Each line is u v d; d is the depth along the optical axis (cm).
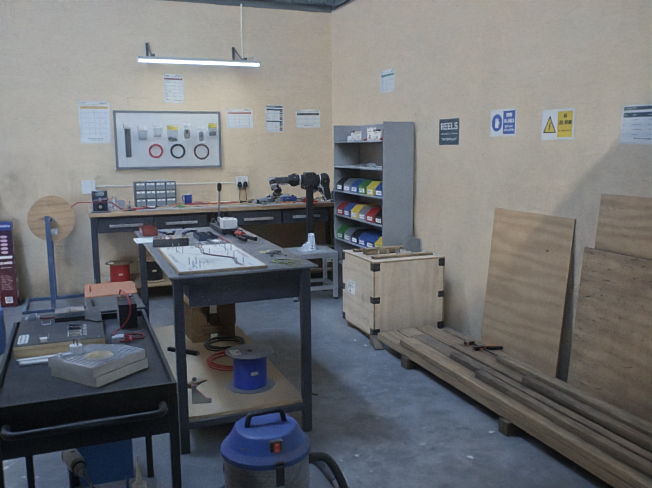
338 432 338.5
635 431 291.5
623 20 347.1
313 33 718.2
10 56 611.8
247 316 569.3
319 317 564.0
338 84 717.8
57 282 656.1
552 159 405.4
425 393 390.4
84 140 646.1
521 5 423.3
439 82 522.7
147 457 267.5
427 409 366.8
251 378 348.6
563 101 393.1
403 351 437.3
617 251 356.2
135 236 678.1
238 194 712.7
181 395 311.2
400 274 489.9
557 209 404.2
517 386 346.7
